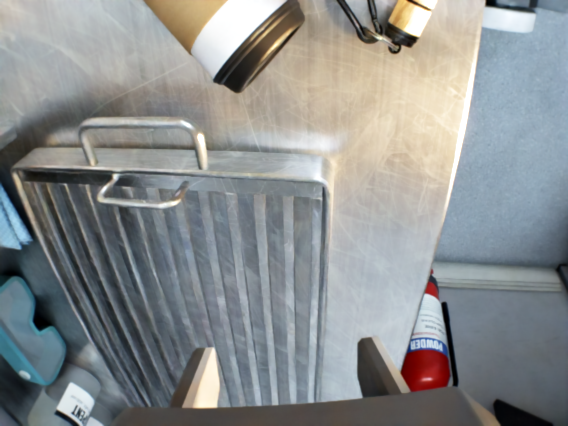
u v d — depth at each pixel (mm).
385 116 272
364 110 272
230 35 192
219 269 335
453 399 97
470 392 1064
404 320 388
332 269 361
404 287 362
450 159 283
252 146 300
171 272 346
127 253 341
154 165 285
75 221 328
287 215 293
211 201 331
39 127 314
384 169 296
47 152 312
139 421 95
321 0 233
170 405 119
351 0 231
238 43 193
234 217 301
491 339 1209
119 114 298
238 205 330
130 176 292
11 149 332
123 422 94
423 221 318
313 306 346
